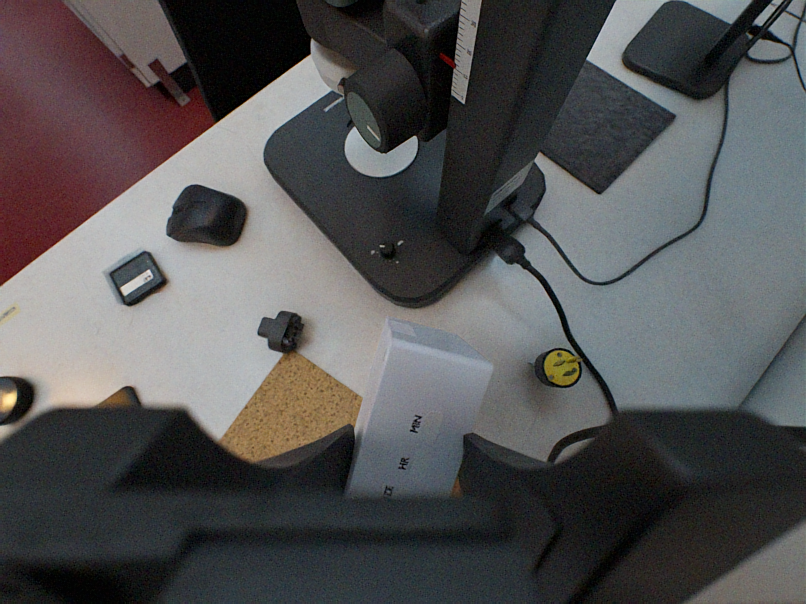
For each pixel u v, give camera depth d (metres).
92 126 1.416
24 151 1.396
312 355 0.344
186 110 1.416
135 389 0.342
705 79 0.405
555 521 0.053
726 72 0.407
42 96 1.480
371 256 0.337
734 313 0.337
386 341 0.126
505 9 0.125
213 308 0.363
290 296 0.363
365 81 0.165
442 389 0.115
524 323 0.344
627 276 0.353
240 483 0.051
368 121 0.182
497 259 0.364
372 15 0.190
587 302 0.347
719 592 0.215
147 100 1.442
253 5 0.499
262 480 0.058
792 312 0.335
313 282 0.366
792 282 0.343
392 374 0.112
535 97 0.157
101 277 0.379
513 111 0.158
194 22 0.442
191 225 0.352
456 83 0.173
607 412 0.317
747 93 0.412
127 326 0.362
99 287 0.376
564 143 0.397
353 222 0.348
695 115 0.406
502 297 0.352
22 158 1.386
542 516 0.057
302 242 0.380
